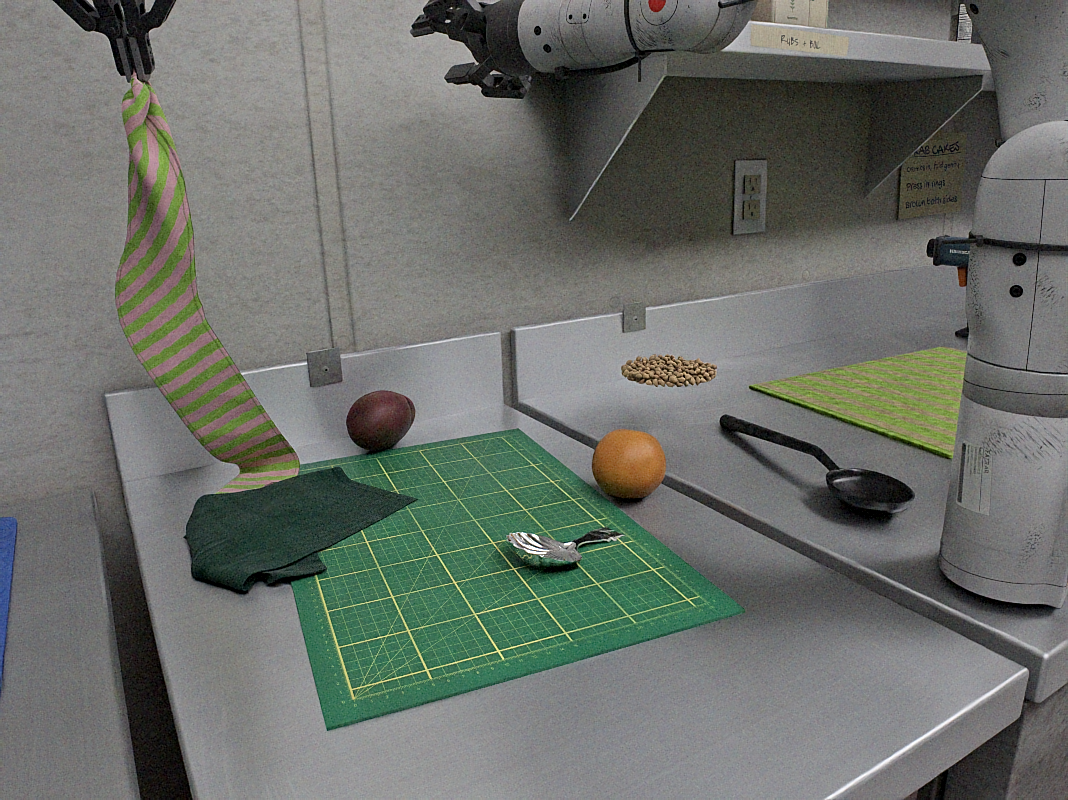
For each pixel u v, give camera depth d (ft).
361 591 2.004
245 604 1.974
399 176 3.087
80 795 1.362
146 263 2.397
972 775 1.858
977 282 1.719
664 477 2.715
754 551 2.147
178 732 1.528
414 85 3.029
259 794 1.363
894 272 4.721
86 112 2.499
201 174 2.723
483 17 2.531
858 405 3.277
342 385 3.121
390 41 2.941
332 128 2.912
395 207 3.110
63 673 1.709
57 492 2.727
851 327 4.633
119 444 2.748
